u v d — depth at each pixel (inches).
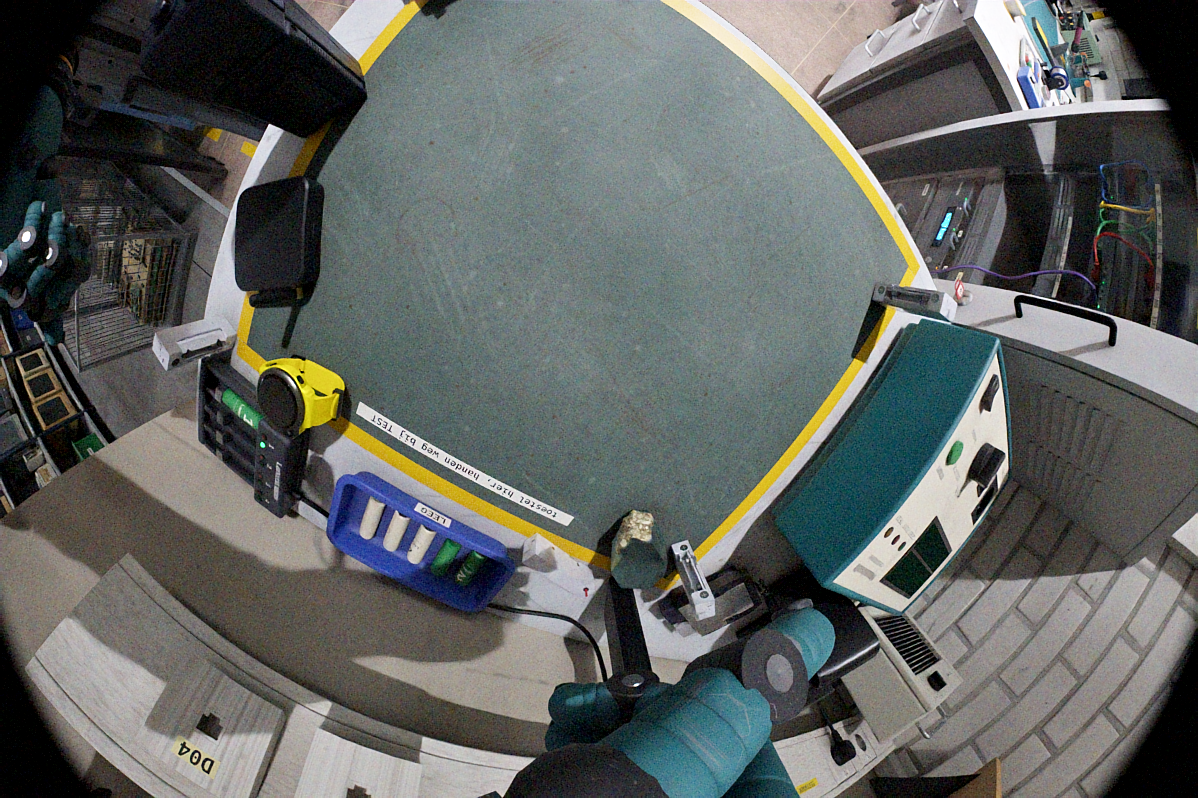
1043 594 8.16
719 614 11.94
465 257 7.28
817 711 15.48
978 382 5.73
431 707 7.20
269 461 7.17
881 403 8.69
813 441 10.43
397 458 8.93
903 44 12.13
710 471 10.27
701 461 10.08
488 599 9.99
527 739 7.88
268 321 6.90
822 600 11.10
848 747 9.33
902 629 14.31
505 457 9.30
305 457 8.57
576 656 12.48
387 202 6.46
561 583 10.10
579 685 2.73
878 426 8.46
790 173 7.15
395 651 8.14
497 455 9.25
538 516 10.17
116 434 32.12
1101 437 4.31
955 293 11.15
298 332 7.20
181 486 5.92
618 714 2.41
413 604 10.17
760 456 10.32
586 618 12.48
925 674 10.15
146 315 22.31
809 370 9.39
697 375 9.03
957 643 12.61
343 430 8.41
